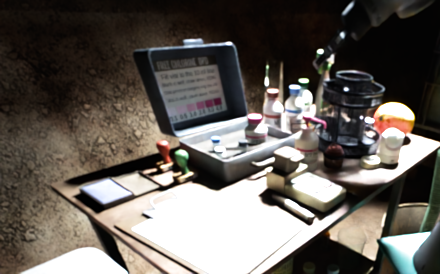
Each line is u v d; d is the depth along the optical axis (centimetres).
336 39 81.5
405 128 109.6
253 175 86.6
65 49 113.7
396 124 107.6
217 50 94.5
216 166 80.9
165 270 57.3
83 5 112.0
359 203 79.9
